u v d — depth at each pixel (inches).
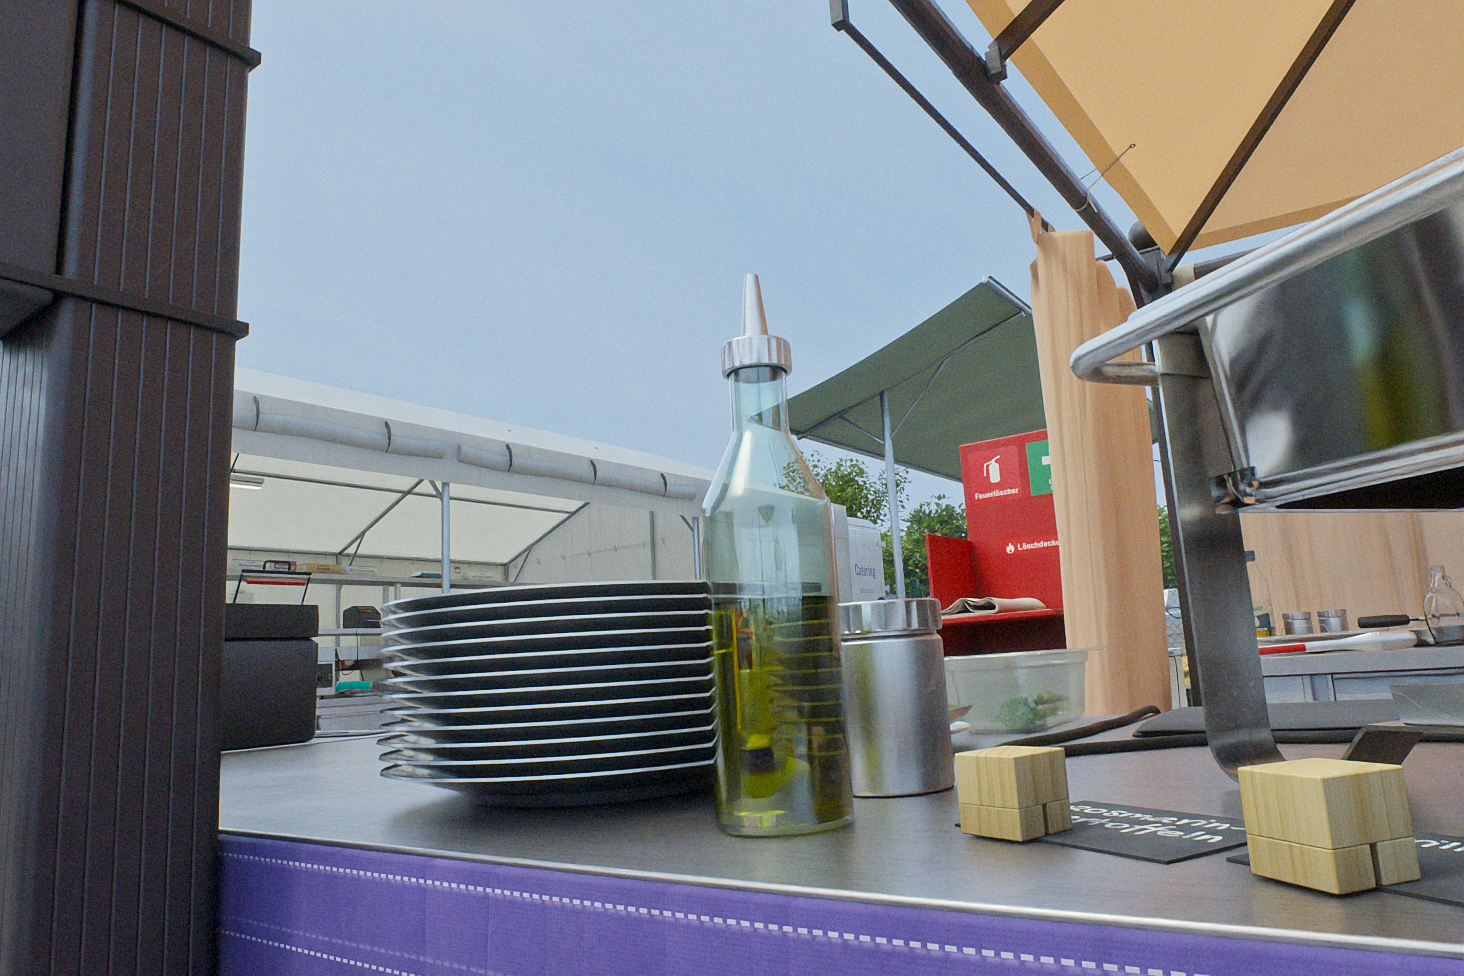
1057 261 89.00
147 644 18.66
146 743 18.40
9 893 16.51
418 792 24.69
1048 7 70.41
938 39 66.85
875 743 18.99
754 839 15.28
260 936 18.25
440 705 20.12
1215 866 11.42
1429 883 9.85
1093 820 14.69
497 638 18.77
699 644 19.63
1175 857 11.84
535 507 356.09
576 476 205.12
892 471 210.37
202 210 20.86
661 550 345.85
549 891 13.95
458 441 181.99
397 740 22.49
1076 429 86.01
